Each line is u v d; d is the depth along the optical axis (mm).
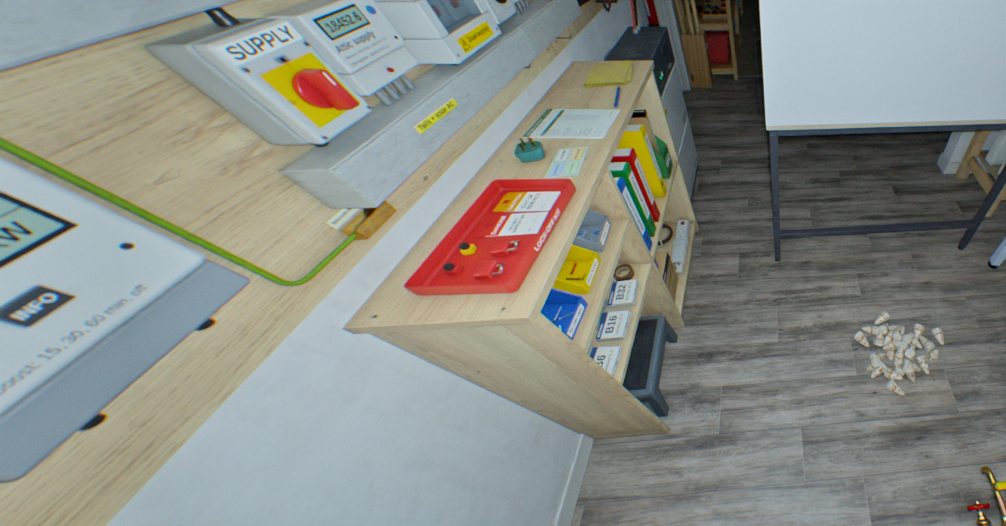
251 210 447
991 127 1301
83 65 341
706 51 2877
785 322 1576
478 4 717
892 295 1687
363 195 515
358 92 547
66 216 300
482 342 637
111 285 319
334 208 527
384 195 540
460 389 745
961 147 2192
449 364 693
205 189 411
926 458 1235
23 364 280
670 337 1428
